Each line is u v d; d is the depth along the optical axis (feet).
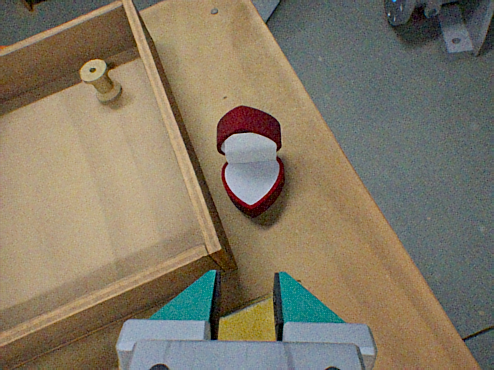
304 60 4.796
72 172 1.045
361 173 3.960
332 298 0.792
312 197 0.901
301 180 0.926
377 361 0.726
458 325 3.185
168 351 0.341
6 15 6.423
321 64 4.716
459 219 3.569
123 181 1.000
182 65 1.180
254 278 0.840
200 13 1.272
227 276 0.853
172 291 0.809
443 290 3.324
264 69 1.110
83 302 0.716
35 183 1.051
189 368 0.327
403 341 0.733
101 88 1.101
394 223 3.664
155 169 0.999
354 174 0.908
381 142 4.079
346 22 4.948
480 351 3.080
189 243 0.886
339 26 4.940
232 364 0.330
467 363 0.700
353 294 0.788
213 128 1.049
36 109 1.182
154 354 0.338
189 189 0.784
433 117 4.097
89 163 1.048
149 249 0.898
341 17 5.004
